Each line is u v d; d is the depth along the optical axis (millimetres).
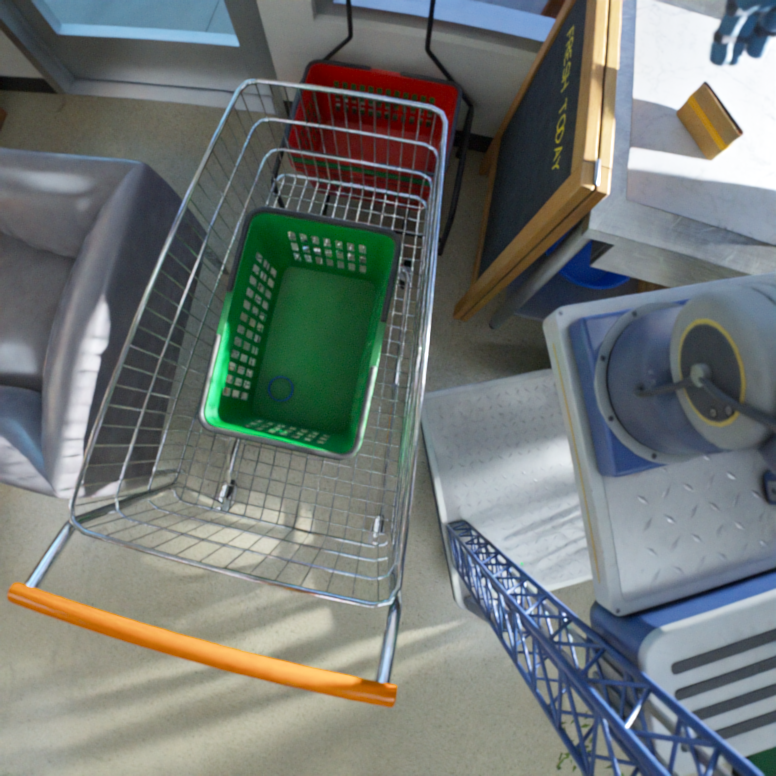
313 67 1345
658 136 834
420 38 1276
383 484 1392
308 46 1386
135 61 1659
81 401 955
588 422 533
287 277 1195
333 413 1166
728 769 1526
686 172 827
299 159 1340
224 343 971
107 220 989
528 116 1196
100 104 1793
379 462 1649
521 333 1691
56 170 1003
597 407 502
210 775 1538
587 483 534
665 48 855
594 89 769
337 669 1579
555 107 976
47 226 1075
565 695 1565
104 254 975
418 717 1561
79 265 1002
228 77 1697
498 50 1266
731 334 315
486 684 1572
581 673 472
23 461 942
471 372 1678
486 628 1592
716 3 870
